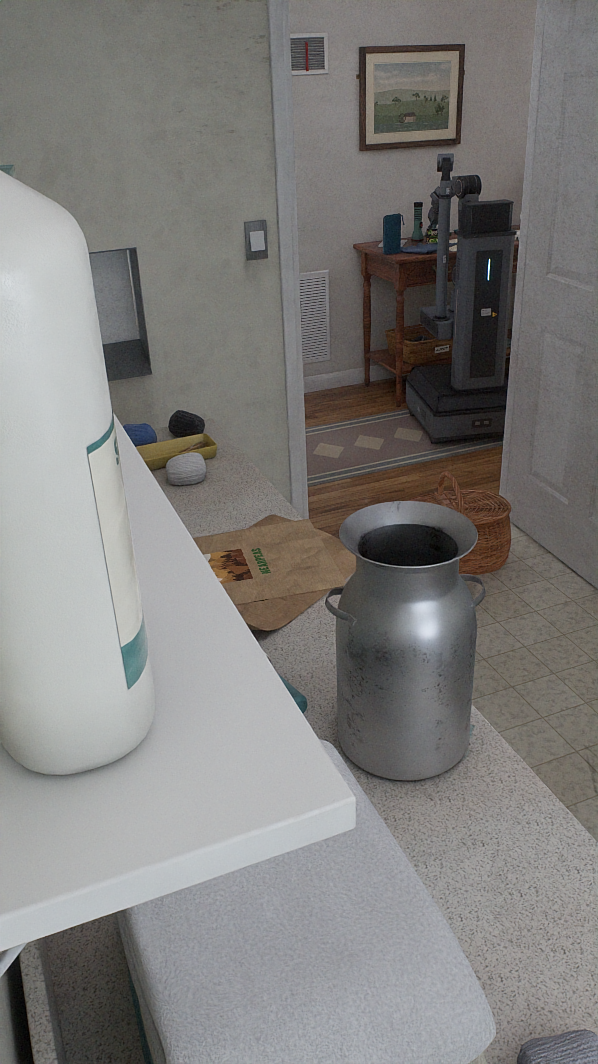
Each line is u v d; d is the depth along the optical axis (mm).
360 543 982
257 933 639
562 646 2739
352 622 957
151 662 448
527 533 3359
